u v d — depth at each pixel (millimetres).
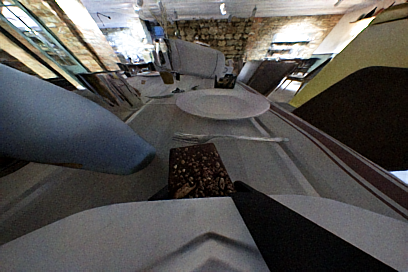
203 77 582
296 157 124
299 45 4569
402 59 787
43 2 1707
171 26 4150
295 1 3115
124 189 97
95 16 3639
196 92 325
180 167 88
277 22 4002
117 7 3195
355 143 312
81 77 163
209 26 4146
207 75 565
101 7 3172
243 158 124
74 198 91
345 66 1087
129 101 222
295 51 4769
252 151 133
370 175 101
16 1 1711
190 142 147
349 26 3641
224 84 386
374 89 305
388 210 79
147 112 241
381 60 875
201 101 279
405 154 237
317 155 125
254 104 243
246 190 66
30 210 84
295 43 4511
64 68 2679
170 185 76
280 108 236
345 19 3746
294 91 2464
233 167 114
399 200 83
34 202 89
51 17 1877
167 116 221
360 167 108
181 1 2990
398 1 2722
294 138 150
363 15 3273
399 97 267
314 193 91
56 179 107
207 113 210
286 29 4159
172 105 274
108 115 68
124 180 104
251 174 107
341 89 368
